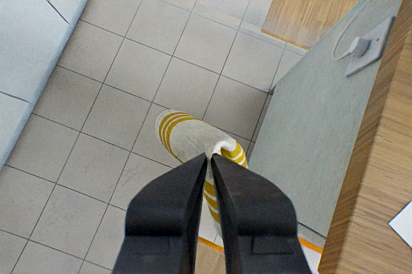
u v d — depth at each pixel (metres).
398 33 0.354
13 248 1.113
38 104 1.197
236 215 0.069
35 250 1.116
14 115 1.023
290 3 1.335
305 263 0.062
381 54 0.401
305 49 1.307
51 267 1.111
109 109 1.212
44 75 1.179
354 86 0.447
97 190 1.162
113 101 1.218
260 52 1.291
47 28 1.018
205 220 1.171
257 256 0.064
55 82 1.215
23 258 1.110
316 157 0.484
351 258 0.294
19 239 1.119
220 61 1.273
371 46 0.430
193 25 1.290
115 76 1.234
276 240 0.068
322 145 0.478
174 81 1.247
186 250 0.077
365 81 0.418
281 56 1.295
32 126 1.183
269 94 1.265
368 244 0.297
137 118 1.214
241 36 1.297
